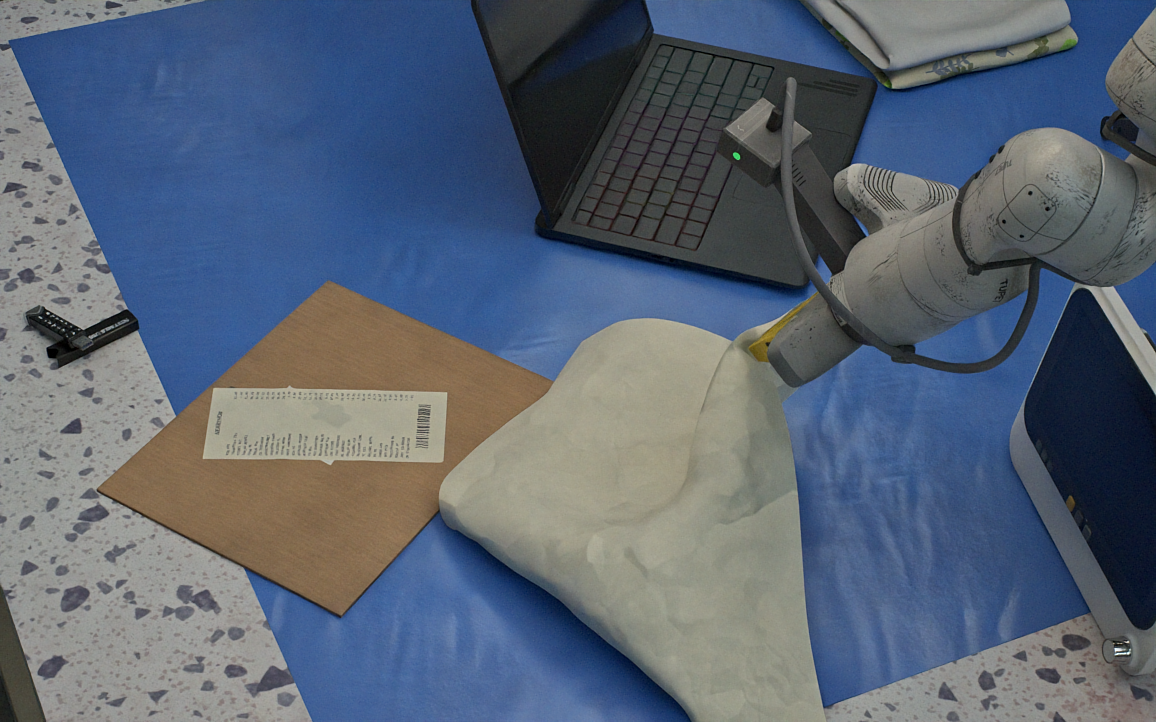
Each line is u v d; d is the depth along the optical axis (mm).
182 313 1595
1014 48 1892
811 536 1449
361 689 1332
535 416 1478
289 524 1432
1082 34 1943
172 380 1539
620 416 1464
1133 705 1350
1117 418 1357
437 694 1331
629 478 1431
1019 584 1423
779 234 1680
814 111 1810
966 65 1869
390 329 1587
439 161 1754
